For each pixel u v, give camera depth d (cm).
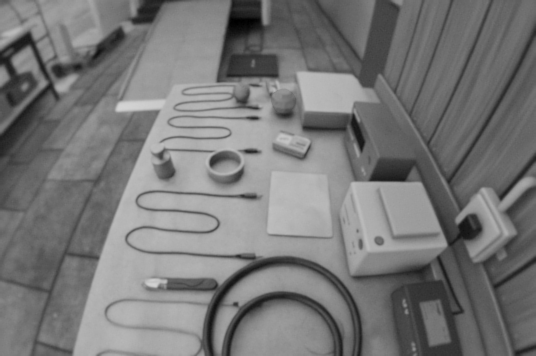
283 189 58.0
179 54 251.0
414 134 64.7
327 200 56.3
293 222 51.8
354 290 43.4
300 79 80.7
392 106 76.8
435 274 40.6
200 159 64.6
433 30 53.5
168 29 274.7
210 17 284.8
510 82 33.6
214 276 45.2
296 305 41.9
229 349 34.7
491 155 39.3
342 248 49.0
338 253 48.4
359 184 45.9
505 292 33.3
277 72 254.2
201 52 251.7
